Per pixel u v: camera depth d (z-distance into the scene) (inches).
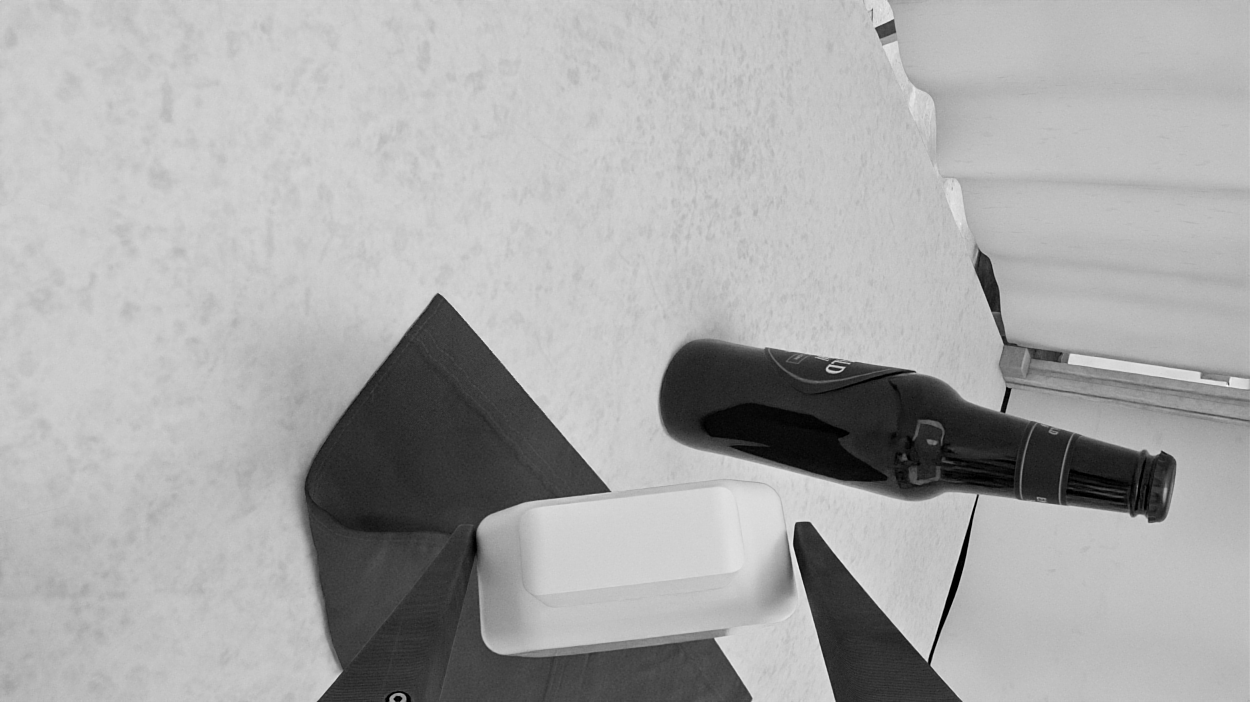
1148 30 19.75
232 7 9.48
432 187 12.09
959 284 30.89
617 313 15.70
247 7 9.62
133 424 9.26
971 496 36.04
